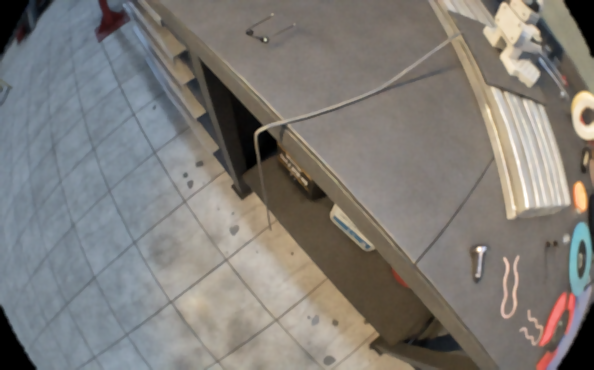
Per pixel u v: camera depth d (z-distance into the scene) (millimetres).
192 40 348
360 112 288
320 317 1026
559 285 215
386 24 352
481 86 299
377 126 283
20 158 1206
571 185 275
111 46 1566
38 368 581
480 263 221
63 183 1167
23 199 1101
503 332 202
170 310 998
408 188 259
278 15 346
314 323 1015
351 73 308
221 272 1075
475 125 294
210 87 591
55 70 1517
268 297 1048
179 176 1216
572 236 242
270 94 292
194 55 508
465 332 214
